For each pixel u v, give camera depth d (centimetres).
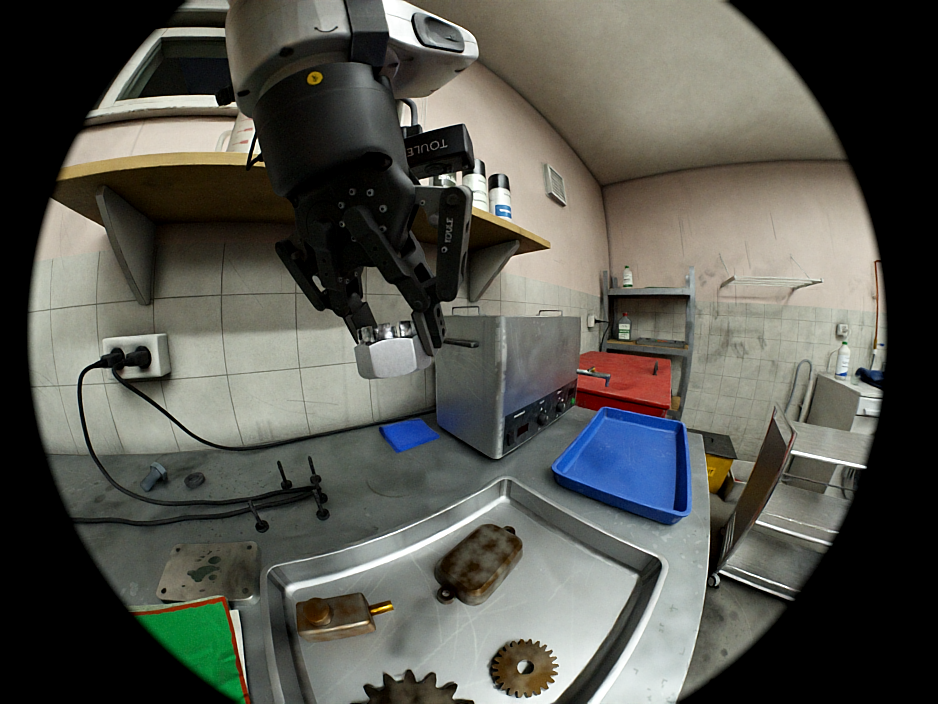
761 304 72.7
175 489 13.8
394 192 9.0
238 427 30.3
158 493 11.2
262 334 33.8
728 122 41.1
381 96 6.5
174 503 11.4
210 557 8.2
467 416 38.3
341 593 11.1
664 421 35.8
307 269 13.4
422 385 57.6
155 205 12.9
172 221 18.5
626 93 60.6
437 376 45.0
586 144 112.0
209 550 8.9
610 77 54.6
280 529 16.6
